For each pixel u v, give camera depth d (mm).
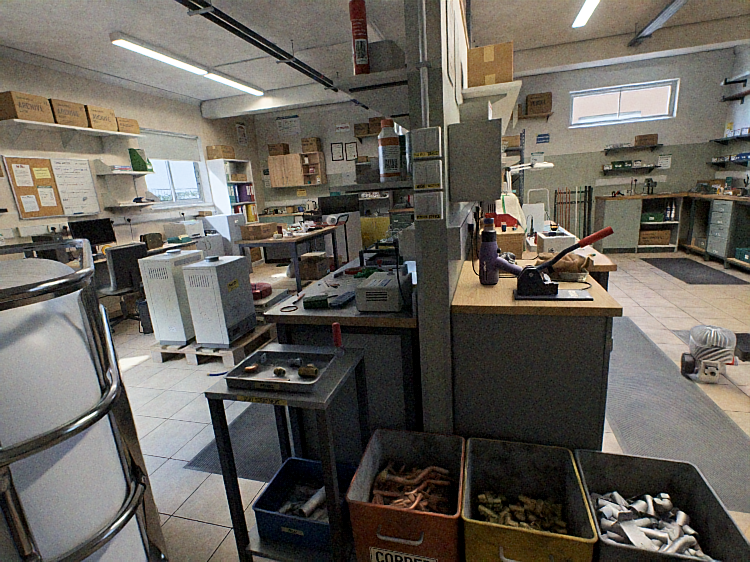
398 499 1228
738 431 1868
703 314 3358
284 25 3658
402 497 1235
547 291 1231
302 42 4105
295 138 7541
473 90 1753
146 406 2501
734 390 2212
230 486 1199
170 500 1700
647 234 5922
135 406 2511
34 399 582
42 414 591
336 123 7251
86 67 4378
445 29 1142
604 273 1803
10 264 1043
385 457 1418
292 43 4028
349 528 1308
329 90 5624
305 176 7484
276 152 7425
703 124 5775
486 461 1312
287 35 3895
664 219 6049
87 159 4478
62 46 3769
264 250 7012
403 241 1220
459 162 1209
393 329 1345
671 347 2790
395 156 1206
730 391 2205
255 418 2272
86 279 629
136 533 776
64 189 4240
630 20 4153
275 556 1230
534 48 4815
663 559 882
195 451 2018
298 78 5387
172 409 2443
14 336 581
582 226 6567
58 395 610
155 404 2518
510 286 1398
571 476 1175
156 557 827
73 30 3448
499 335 1234
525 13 3780
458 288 1421
